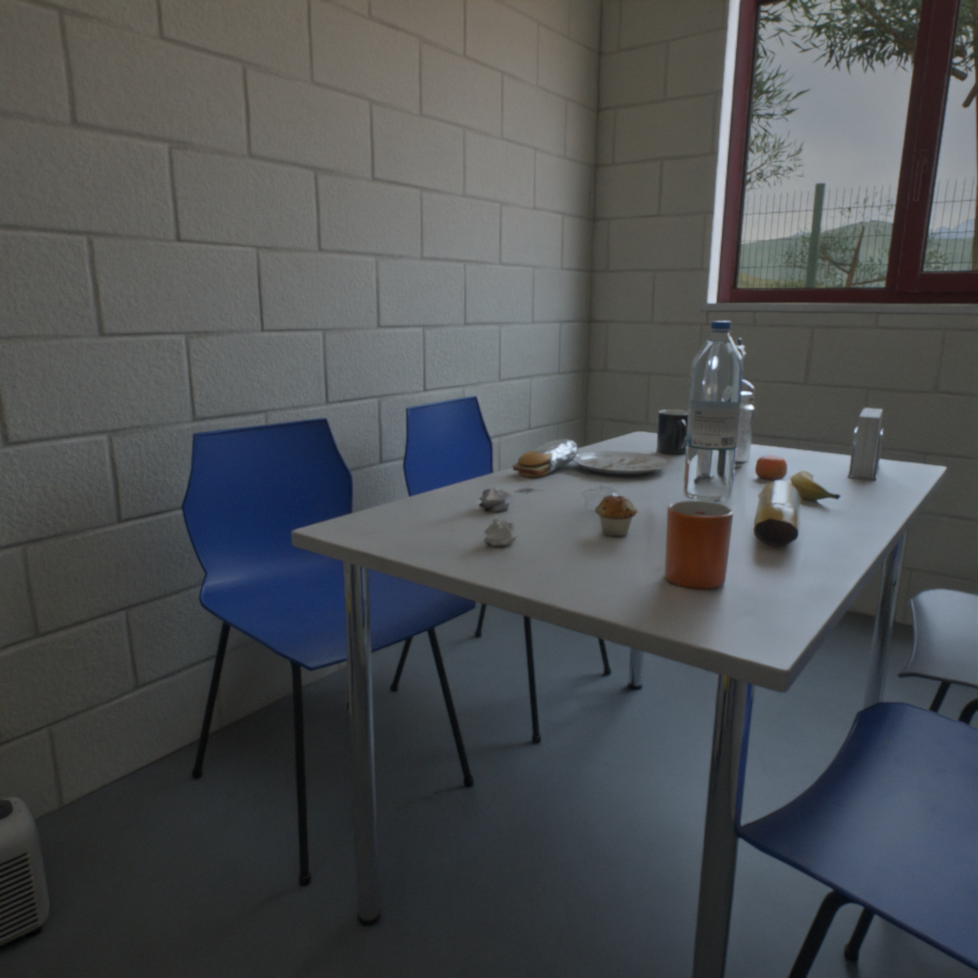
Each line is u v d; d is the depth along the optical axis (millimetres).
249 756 1829
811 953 887
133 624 1705
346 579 1182
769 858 1504
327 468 1818
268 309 1867
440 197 2299
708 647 779
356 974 1239
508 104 2491
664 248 2874
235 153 1735
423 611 1552
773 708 2063
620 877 1452
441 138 2264
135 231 1577
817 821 925
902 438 2507
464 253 2427
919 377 2444
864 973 1247
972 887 832
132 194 1561
